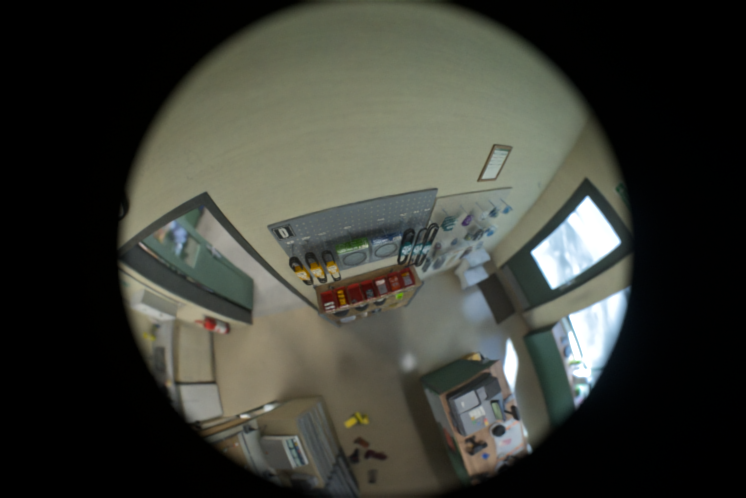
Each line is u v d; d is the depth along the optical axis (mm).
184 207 495
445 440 1185
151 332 938
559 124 670
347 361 1912
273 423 813
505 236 2309
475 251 2253
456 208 1203
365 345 2036
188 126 288
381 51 341
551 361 1349
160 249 786
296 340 2020
